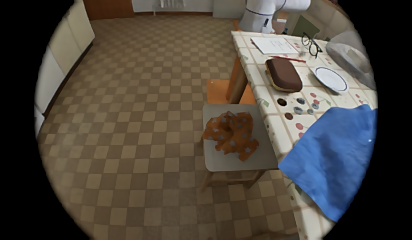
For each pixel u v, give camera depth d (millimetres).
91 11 2163
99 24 2198
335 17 846
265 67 419
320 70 422
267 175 964
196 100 1322
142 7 2354
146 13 2428
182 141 1073
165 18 2387
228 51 1856
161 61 1635
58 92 1245
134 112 1197
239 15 2511
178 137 1090
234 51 1867
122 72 1486
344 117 281
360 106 335
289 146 272
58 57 1144
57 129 1038
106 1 2085
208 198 861
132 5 2225
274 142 285
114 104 1231
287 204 856
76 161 913
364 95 391
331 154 248
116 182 868
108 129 1085
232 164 546
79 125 1081
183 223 771
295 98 352
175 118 1190
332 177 227
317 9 996
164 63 1616
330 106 345
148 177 907
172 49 1798
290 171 233
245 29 809
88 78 1407
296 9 738
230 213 817
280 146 272
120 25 2172
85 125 1087
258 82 376
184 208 819
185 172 944
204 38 2021
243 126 606
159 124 1146
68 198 763
